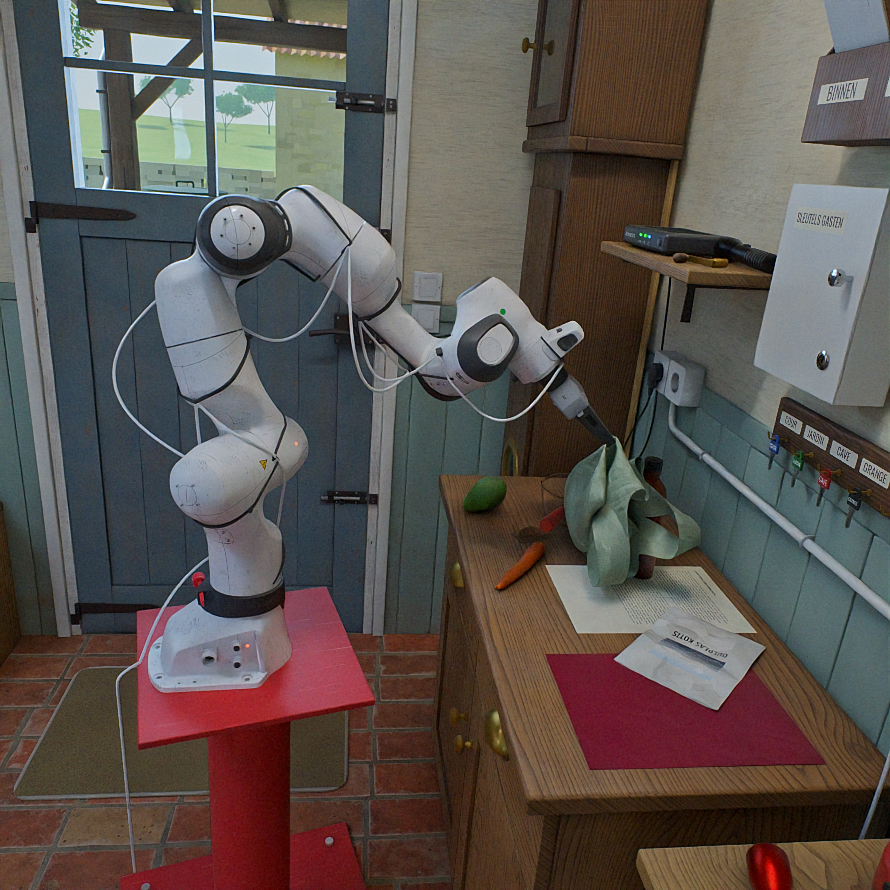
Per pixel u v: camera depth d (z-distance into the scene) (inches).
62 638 93.48
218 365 41.01
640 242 56.01
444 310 85.01
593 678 41.79
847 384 38.64
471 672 55.03
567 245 66.12
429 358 48.38
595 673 42.22
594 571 50.51
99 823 68.59
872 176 41.21
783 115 49.96
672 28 59.82
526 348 47.18
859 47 37.94
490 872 47.86
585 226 65.71
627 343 69.93
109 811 69.89
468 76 77.13
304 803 72.39
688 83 61.40
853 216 37.72
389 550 95.03
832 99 39.38
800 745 37.94
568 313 68.30
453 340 45.72
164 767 74.99
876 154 40.96
